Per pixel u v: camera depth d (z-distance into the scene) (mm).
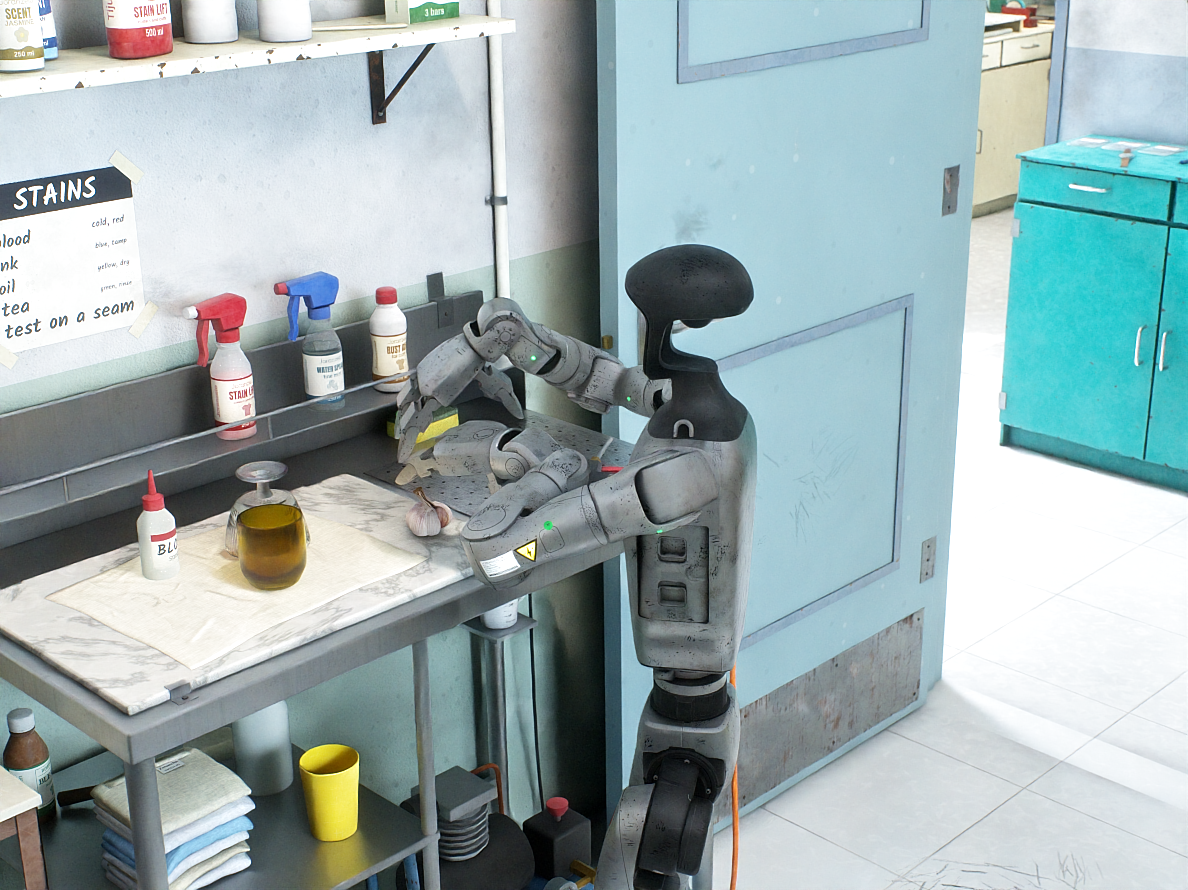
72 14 2092
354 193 2461
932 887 2980
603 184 2556
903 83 2990
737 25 2643
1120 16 4822
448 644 2819
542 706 3027
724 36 2627
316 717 2649
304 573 2059
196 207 2280
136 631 1919
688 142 2626
